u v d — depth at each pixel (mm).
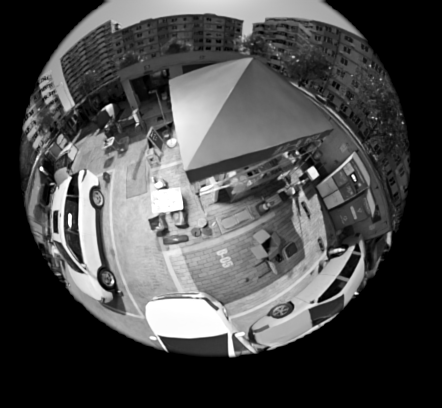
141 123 3391
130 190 2866
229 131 933
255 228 2438
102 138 4353
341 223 1750
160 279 1521
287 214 2597
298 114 1248
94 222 1671
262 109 1116
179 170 3367
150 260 1802
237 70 1301
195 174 860
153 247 2031
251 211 2705
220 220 2513
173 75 5080
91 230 1413
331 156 2663
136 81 5214
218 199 2894
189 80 1809
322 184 2658
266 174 2183
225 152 867
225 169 979
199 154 830
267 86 1255
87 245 981
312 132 1165
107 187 2811
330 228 2071
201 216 2619
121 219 2304
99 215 2183
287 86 1368
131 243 1968
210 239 2291
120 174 3159
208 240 2275
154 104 6106
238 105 1025
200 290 1458
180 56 4240
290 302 842
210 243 2232
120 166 3350
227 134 921
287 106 1233
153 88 8481
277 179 2992
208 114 1001
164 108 5672
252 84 1177
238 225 2483
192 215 2623
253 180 2283
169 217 2547
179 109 1257
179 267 1811
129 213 2456
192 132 950
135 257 1755
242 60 1399
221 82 1281
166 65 4214
